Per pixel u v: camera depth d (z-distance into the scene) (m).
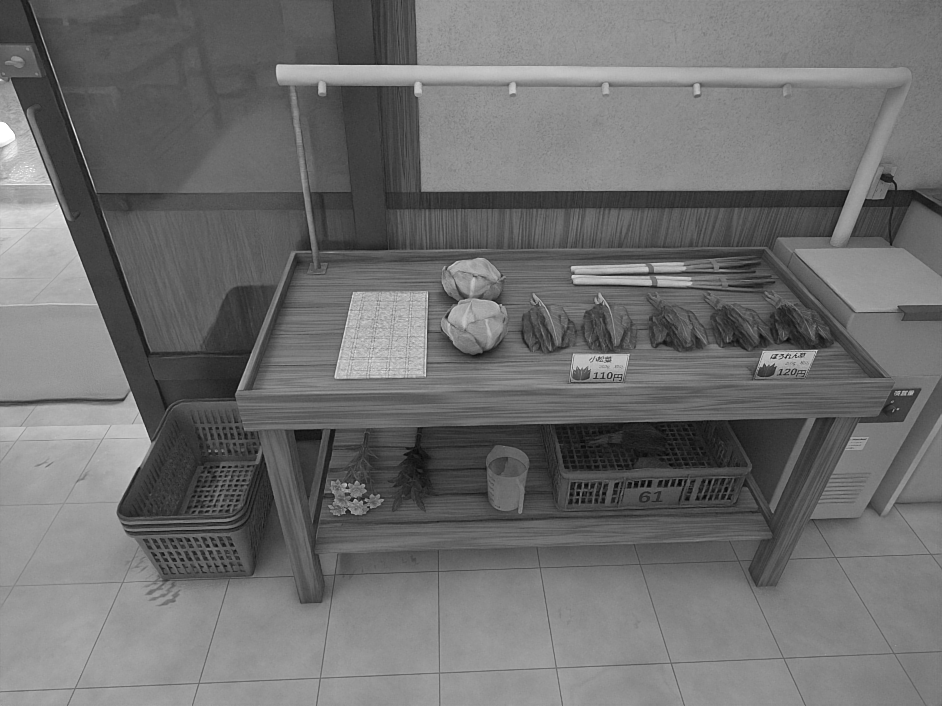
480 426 2.056
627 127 1.718
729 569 1.874
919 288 1.606
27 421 2.344
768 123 1.732
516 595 1.793
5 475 2.127
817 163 1.806
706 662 1.645
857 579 1.854
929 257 1.819
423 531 1.713
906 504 2.089
